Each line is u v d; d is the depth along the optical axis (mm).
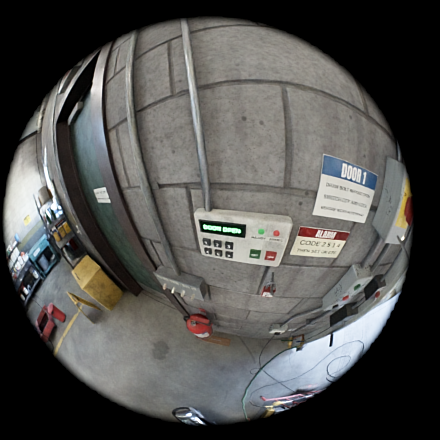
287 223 215
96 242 1033
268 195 230
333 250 222
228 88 142
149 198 312
